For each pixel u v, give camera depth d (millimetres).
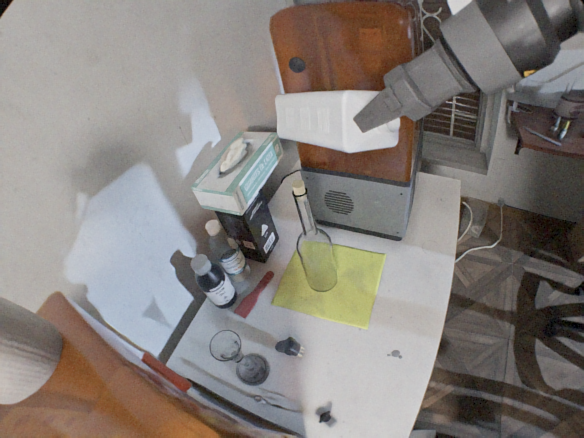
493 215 1617
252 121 893
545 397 887
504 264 1377
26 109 311
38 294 374
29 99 311
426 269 715
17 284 340
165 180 639
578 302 1094
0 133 291
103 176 483
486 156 1535
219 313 747
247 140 729
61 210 405
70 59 345
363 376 572
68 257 432
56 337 215
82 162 429
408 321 635
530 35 149
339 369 595
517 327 1120
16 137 308
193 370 645
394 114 270
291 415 540
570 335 1010
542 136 859
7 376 167
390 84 248
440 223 801
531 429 834
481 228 1577
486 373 1031
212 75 686
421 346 586
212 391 581
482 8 163
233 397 587
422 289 680
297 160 1231
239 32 720
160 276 677
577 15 139
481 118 1409
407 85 234
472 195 1652
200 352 678
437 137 1686
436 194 878
